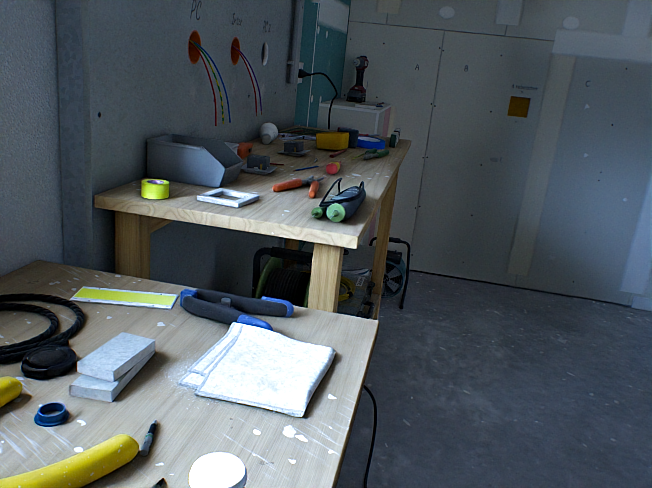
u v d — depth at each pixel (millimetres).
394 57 3080
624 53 2864
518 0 2891
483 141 3109
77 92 947
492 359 2443
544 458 1838
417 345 2495
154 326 771
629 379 2400
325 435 586
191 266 1467
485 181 3164
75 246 1028
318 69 2548
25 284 855
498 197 3174
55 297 804
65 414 568
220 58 1439
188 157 1116
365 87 3152
